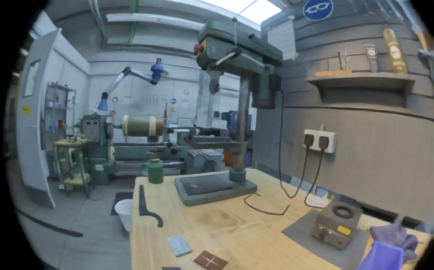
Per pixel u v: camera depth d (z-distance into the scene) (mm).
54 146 1028
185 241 264
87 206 1017
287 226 345
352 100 388
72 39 1609
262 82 596
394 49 144
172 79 3896
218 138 491
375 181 296
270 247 267
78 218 747
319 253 214
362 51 304
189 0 2381
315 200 485
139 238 238
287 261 214
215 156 2118
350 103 397
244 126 587
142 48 3106
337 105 448
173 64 3818
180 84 4051
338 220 231
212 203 468
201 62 488
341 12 314
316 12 427
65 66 1181
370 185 312
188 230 314
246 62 514
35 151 420
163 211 375
